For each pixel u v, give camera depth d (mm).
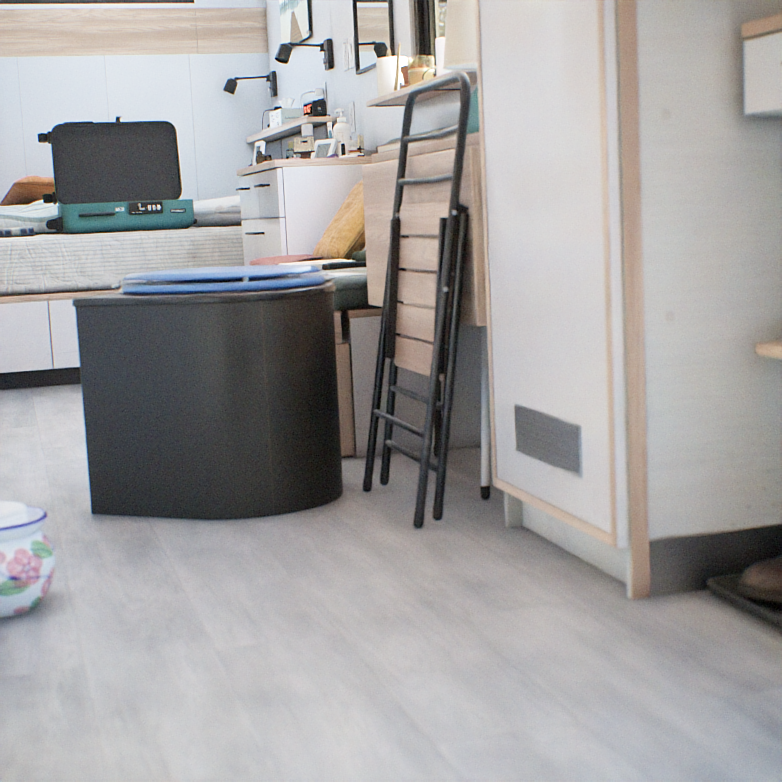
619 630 1928
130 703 1726
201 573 2349
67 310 5176
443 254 2558
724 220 2045
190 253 5305
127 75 6488
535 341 2315
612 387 2027
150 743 1589
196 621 2068
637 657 1810
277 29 6419
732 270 2059
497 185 2428
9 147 6374
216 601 2172
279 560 2413
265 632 1997
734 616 1967
